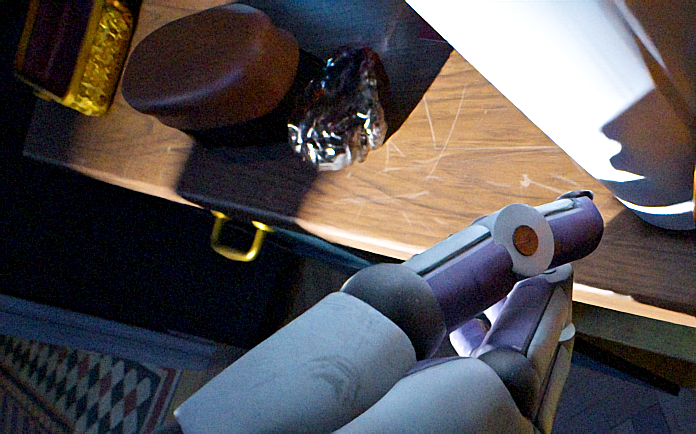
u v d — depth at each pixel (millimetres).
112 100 626
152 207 1862
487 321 1018
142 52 446
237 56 362
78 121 673
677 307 218
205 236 1966
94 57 603
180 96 401
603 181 196
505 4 129
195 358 2436
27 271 1723
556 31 134
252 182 438
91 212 1780
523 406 147
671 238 223
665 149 170
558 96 152
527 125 282
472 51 146
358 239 354
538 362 154
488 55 144
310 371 120
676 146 170
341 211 365
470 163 302
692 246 217
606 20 134
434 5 134
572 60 141
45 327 2131
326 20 412
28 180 1691
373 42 374
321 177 385
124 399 2847
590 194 175
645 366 994
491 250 151
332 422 119
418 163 328
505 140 289
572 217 167
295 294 2199
